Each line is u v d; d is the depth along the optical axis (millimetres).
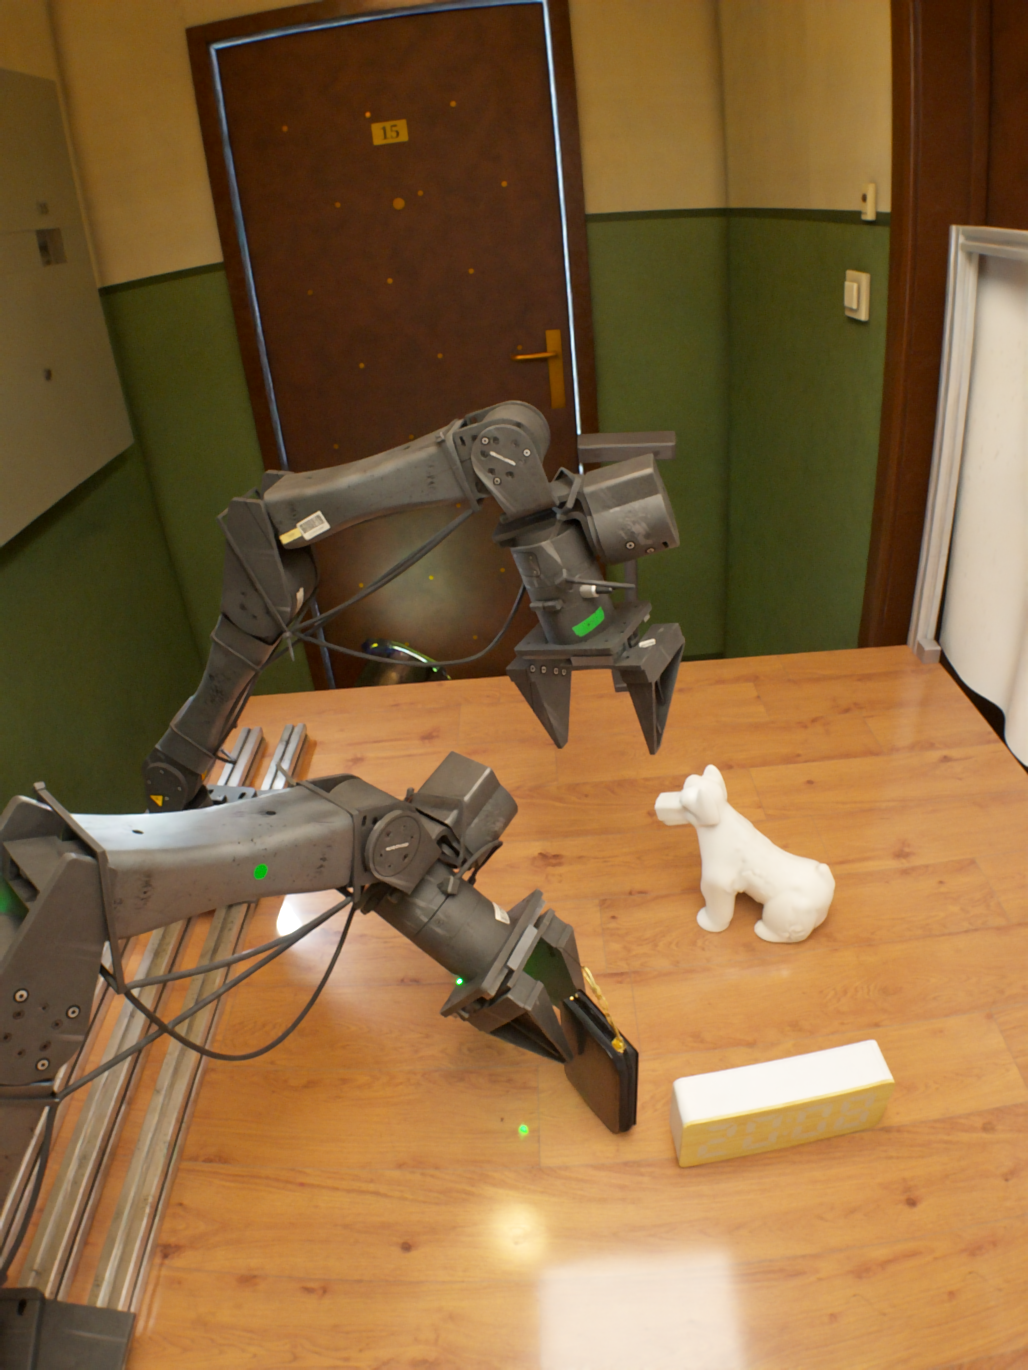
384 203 1972
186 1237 560
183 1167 615
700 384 2207
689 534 2441
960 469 1053
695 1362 457
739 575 2358
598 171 1910
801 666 1189
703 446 2300
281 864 465
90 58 1693
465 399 2255
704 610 2573
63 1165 585
